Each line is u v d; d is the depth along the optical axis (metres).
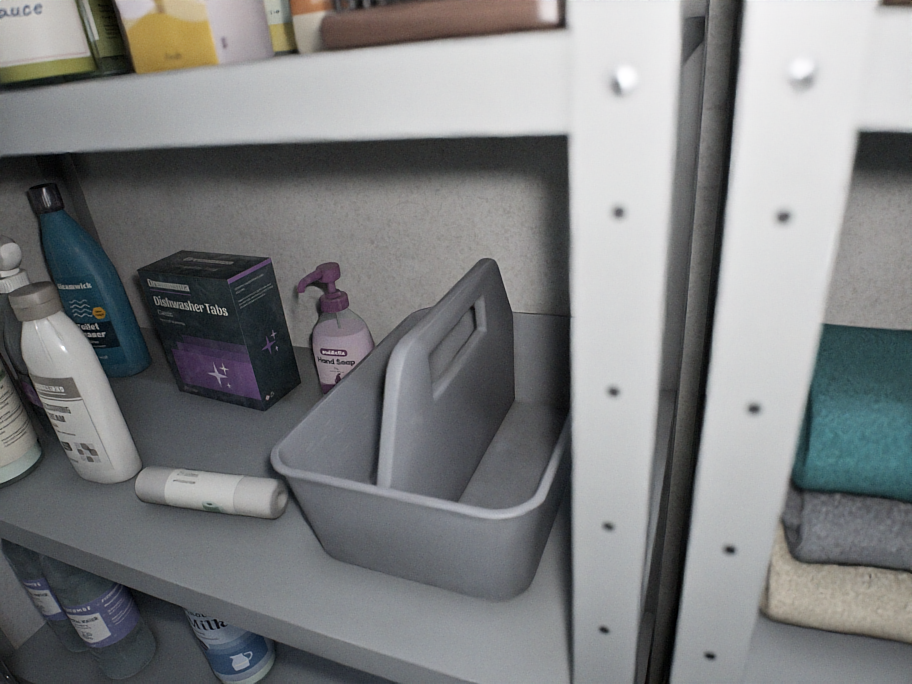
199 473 0.562
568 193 0.643
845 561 0.363
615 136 0.204
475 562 0.426
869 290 0.575
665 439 0.604
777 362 0.219
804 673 0.376
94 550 0.532
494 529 0.397
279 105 0.249
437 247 0.732
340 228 0.771
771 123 0.185
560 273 0.688
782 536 0.407
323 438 0.523
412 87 0.225
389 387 0.416
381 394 0.609
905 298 0.566
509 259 0.704
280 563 0.502
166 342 0.741
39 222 0.905
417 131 0.233
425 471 0.469
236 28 0.354
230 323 0.669
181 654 0.857
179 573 0.501
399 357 0.418
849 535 0.354
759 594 0.271
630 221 0.215
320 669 0.821
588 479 0.276
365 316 0.823
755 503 0.250
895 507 0.351
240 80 0.251
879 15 0.164
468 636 0.426
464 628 0.432
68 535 0.552
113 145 0.294
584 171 0.213
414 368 0.433
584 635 0.328
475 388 0.558
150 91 0.270
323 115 0.244
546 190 0.650
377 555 0.469
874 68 0.171
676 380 0.674
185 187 0.836
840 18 0.166
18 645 0.926
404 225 0.735
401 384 0.417
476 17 0.249
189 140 0.275
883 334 0.421
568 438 0.452
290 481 0.457
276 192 0.782
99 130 0.293
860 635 0.395
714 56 0.535
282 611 0.458
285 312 0.875
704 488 0.255
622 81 0.193
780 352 0.217
